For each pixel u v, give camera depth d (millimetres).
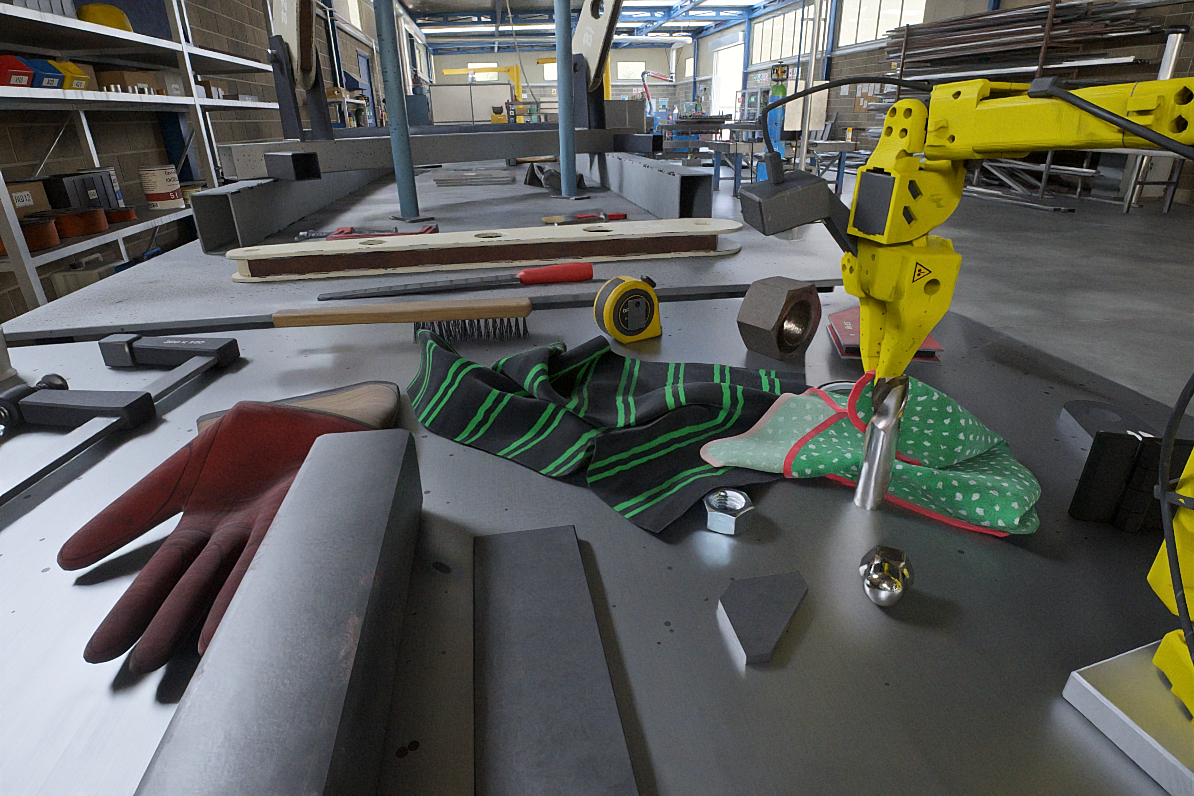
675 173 1356
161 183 3220
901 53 13160
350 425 433
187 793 168
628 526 382
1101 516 371
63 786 228
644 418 486
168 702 265
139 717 258
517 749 235
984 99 298
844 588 328
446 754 244
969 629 298
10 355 691
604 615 313
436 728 255
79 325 794
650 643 296
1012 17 10162
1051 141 258
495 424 492
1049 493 404
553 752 234
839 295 860
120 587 333
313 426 421
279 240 1350
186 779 172
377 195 2143
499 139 1906
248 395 574
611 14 1956
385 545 280
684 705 264
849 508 395
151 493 361
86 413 503
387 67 1425
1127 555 344
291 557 265
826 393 478
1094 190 9046
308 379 607
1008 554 349
